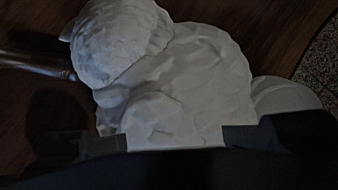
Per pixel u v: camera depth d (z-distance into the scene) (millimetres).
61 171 82
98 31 213
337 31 1129
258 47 324
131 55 213
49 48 306
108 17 213
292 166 67
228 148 71
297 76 1140
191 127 206
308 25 325
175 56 214
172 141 205
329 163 65
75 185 82
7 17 299
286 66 329
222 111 211
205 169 72
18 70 307
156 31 217
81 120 319
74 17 304
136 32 211
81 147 126
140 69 214
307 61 1136
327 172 65
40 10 301
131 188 78
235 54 224
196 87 209
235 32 319
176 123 204
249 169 69
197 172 73
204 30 234
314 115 103
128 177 77
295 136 101
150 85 212
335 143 94
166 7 310
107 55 213
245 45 322
